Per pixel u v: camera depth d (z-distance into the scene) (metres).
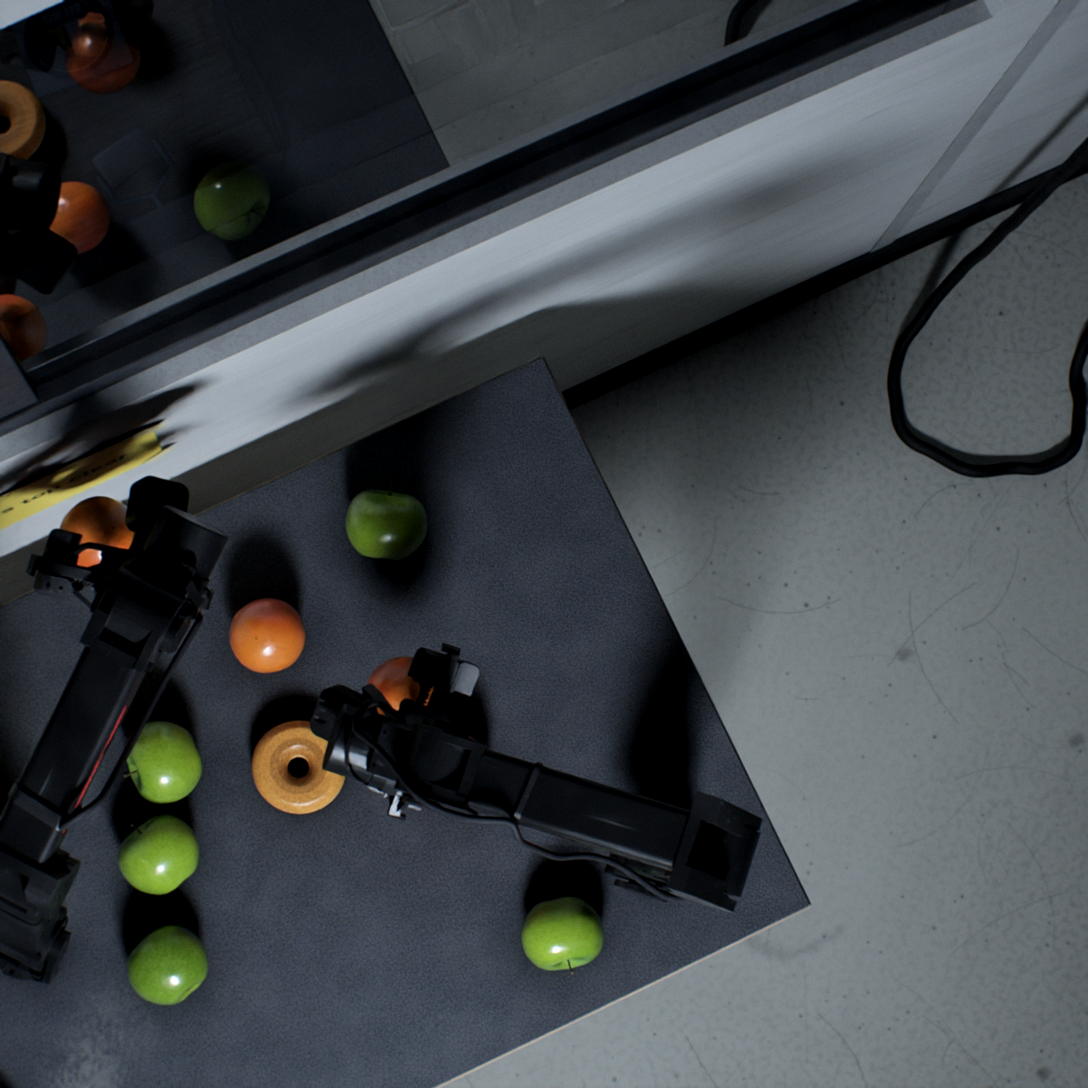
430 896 2.703
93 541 2.467
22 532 2.690
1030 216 3.639
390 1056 2.678
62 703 2.243
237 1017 2.672
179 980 2.605
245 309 2.331
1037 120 3.125
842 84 2.452
